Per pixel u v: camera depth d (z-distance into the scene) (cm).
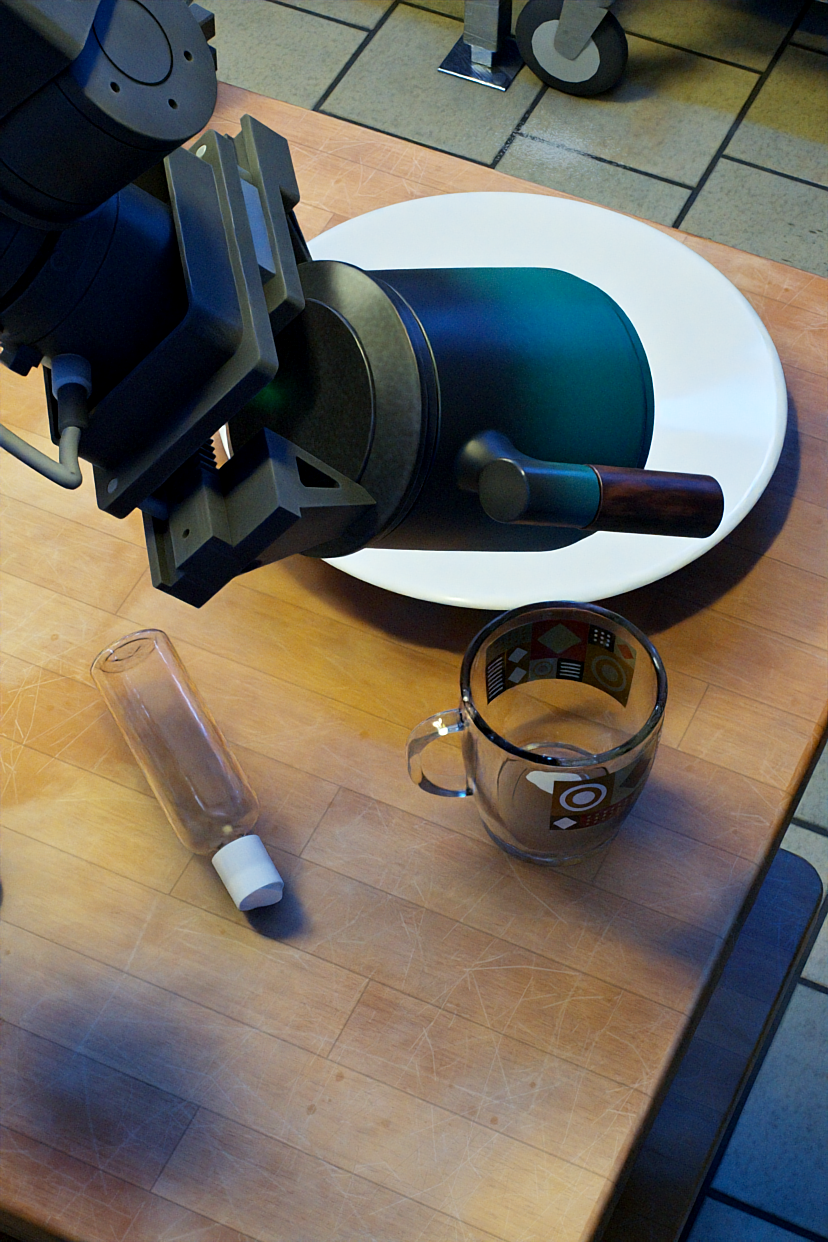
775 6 282.7
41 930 107.1
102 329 70.2
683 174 265.2
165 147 64.1
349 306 74.7
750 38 279.2
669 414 120.5
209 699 114.8
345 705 114.7
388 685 115.5
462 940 107.2
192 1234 98.7
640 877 109.3
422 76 274.1
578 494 74.1
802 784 113.2
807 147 268.2
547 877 109.2
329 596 118.6
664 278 125.5
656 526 75.9
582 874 109.3
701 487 76.5
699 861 109.9
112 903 108.0
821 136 269.3
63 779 111.9
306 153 137.7
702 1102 152.7
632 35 279.4
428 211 127.9
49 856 109.4
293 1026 104.5
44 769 112.2
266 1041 104.0
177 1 66.1
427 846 110.1
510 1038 104.3
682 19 281.0
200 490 71.7
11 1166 100.4
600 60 266.4
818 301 131.4
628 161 266.3
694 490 76.3
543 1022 104.8
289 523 70.6
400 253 126.5
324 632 117.3
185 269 69.9
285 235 74.6
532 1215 99.5
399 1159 100.9
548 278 80.5
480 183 136.5
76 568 119.4
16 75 62.0
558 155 266.6
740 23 280.7
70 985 105.5
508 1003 105.3
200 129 64.8
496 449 75.1
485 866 109.5
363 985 105.7
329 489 72.8
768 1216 192.7
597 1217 99.6
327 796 111.6
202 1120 101.8
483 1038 104.3
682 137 268.8
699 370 122.0
